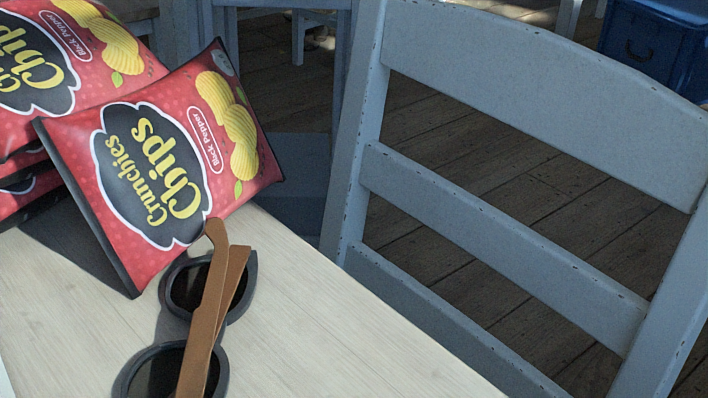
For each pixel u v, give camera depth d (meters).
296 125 2.180
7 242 0.451
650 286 1.618
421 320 0.667
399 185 0.644
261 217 0.490
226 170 0.460
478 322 1.485
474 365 0.627
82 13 0.463
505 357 0.598
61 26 0.441
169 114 0.426
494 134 2.206
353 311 0.416
